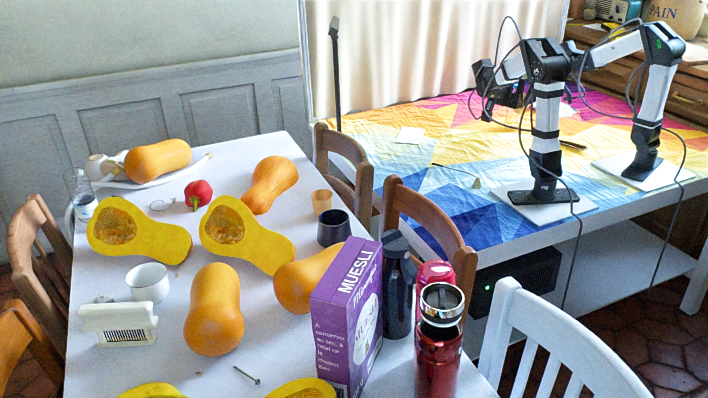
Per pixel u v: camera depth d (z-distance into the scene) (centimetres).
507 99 174.7
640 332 204.8
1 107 222.8
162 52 240.6
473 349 170.3
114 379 95.5
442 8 214.0
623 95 240.4
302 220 139.8
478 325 179.5
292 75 268.9
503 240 137.8
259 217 141.7
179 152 161.1
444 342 76.3
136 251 124.5
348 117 214.9
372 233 229.1
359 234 133.0
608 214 151.0
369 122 209.7
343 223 124.2
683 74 209.8
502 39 232.8
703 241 220.0
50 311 115.1
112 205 128.1
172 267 123.8
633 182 160.7
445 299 76.8
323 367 83.6
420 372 81.4
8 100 222.3
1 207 242.9
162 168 155.8
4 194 240.0
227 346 95.6
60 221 256.0
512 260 182.4
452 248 107.6
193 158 174.4
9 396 186.6
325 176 173.4
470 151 184.4
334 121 211.6
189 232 136.4
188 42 243.1
